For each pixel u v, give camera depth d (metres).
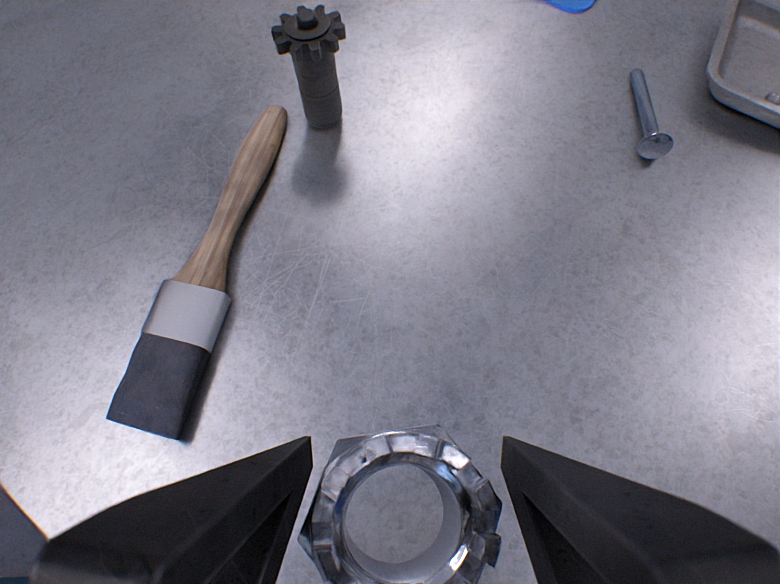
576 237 0.305
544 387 0.269
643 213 0.312
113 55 0.384
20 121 0.359
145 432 0.263
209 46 0.383
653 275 0.294
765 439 0.253
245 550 0.109
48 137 0.351
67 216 0.321
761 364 0.270
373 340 0.282
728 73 0.357
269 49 0.379
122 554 0.067
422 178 0.325
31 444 0.260
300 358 0.278
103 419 0.266
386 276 0.297
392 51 0.374
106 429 0.264
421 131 0.341
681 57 0.369
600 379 0.270
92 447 0.260
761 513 0.238
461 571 0.126
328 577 0.113
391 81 0.361
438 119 0.345
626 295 0.289
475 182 0.323
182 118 0.352
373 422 0.263
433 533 0.241
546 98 0.352
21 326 0.289
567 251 0.302
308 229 0.312
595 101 0.350
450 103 0.351
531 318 0.285
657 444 0.255
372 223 0.312
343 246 0.306
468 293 0.292
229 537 0.087
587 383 0.269
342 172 0.329
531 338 0.280
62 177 0.335
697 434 0.256
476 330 0.283
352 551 0.127
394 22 0.388
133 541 0.071
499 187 0.321
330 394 0.270
